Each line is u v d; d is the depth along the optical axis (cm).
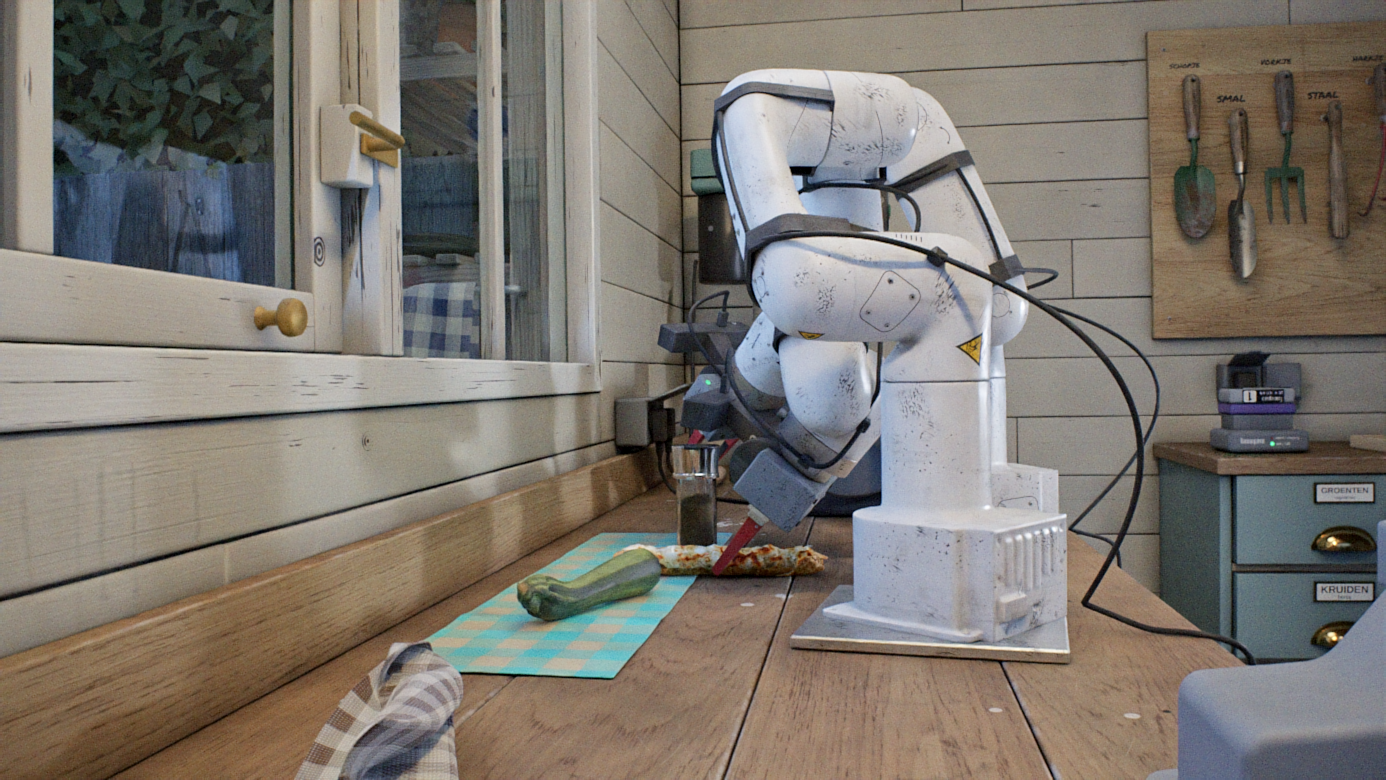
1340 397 207.5
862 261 73.9
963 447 75.3
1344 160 199.1
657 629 79.8
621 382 169.4
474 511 99.0
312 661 69.4
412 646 59.0
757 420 93.1
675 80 223.2
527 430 121.8
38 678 45.8
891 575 74.7
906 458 76.2
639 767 51.4
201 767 51.8
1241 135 202.8
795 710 59.9
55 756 46.7
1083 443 215.7
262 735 56.6
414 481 91.0
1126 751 51.9
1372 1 205.5
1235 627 174.4
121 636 51.3
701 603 88.7
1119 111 213.7
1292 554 172.1
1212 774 37.0
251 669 62.4
